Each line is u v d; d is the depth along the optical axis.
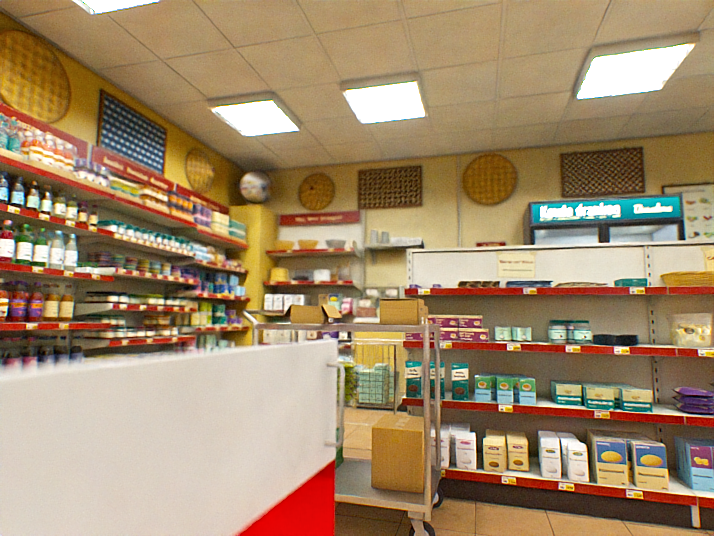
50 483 0.380
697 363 2.304
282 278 5.061
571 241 4.493
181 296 4.063
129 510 0.456
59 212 2.778
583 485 2.048
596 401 2.141
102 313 3.416
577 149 4.685
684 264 2.370
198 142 4.722
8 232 2.447
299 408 0.816
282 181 5.570
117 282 3.562
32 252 2.643
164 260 4.096
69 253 2.807
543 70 3.357
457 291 2.435
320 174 5.421
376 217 5.186
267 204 5.589
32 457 0.367
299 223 5.340
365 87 3.480
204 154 4.765
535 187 4.752
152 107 4.018
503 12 2.732
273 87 3.645
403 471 1.898
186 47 3.131
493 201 4.834
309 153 5.070
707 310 2.319
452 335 2.453
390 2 2.662
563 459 2.162
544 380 2.483
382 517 2.007
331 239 4.915
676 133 4.433
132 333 3.280
